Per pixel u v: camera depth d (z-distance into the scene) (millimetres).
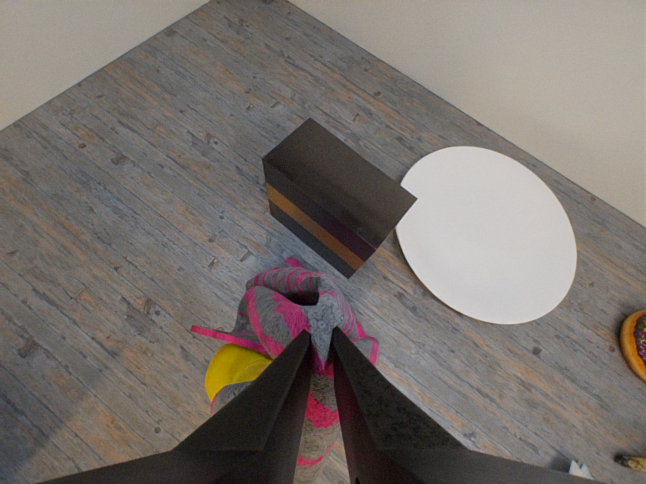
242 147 410
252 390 66
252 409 59
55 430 278
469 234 398
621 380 362
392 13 434
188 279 340
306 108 448
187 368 309
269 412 58
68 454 273
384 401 61
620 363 370
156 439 285
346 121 449
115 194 364
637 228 447
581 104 379
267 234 371
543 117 418
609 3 300
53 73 383
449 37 413
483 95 445
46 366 295
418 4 405
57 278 324
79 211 352
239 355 185
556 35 343
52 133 382
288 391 66
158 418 291
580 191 458
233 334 186
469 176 427
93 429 282
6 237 332
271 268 357
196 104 425
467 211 410
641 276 418
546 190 418
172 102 421
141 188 371
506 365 351
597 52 333
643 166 390
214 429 54
